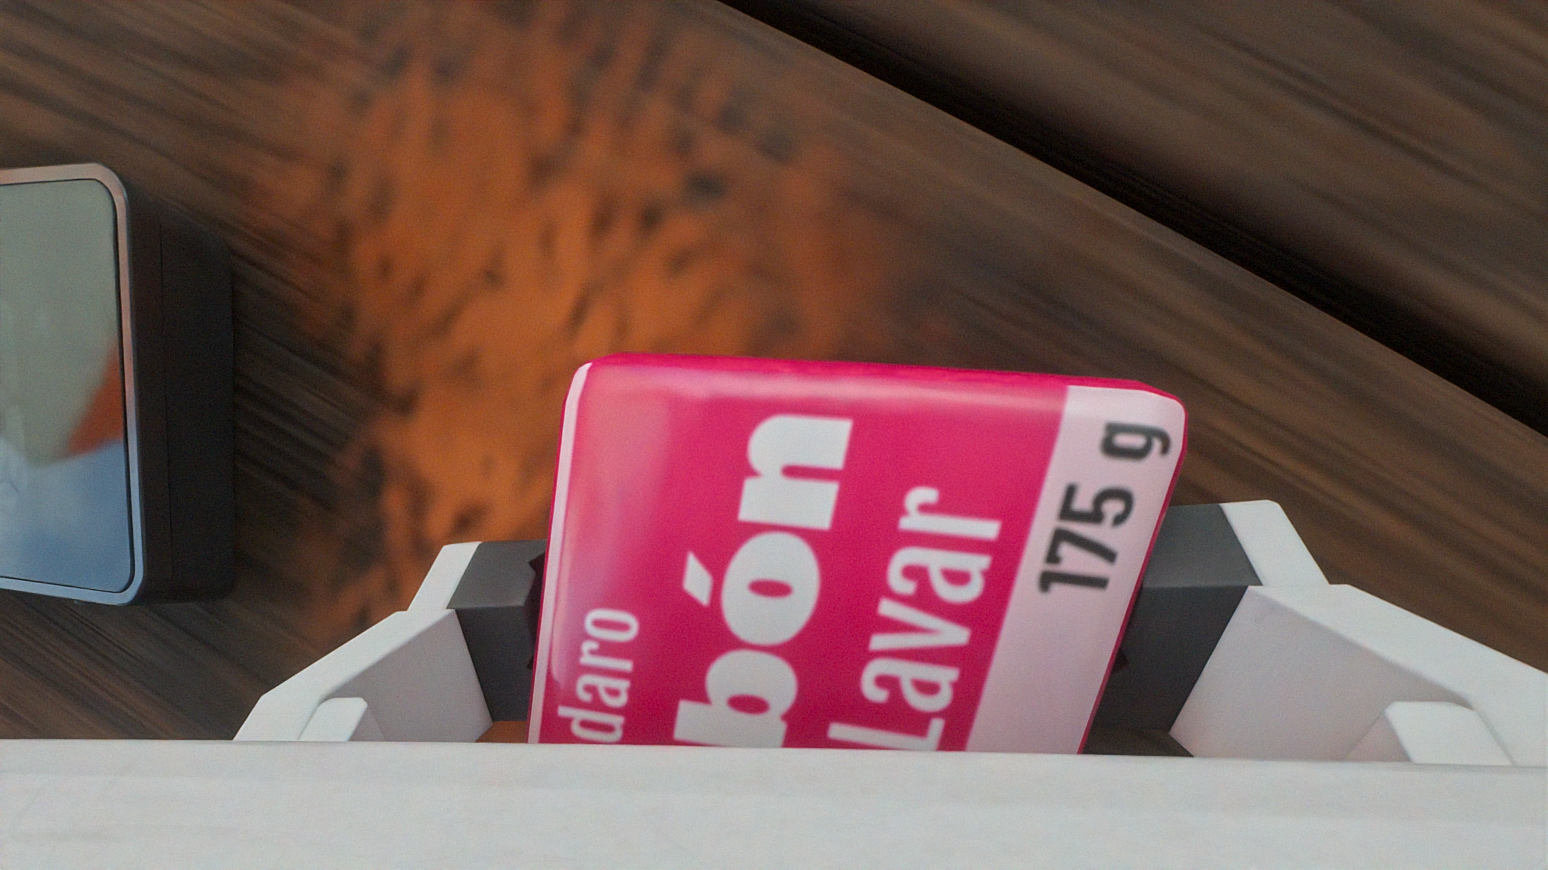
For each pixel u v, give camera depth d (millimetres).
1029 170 85
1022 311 89
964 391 69
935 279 91
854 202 91
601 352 104
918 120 86
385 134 104
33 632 151
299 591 130
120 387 102
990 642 74
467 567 96
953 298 91
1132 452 66
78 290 99
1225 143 79
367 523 122
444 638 91
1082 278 86
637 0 91
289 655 134
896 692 78
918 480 71
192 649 140
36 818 67
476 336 108
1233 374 85
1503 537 81
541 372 107
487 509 115
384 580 125
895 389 71
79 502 110
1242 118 78
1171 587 70
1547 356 76
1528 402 81
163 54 110
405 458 117
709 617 81
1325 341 81
